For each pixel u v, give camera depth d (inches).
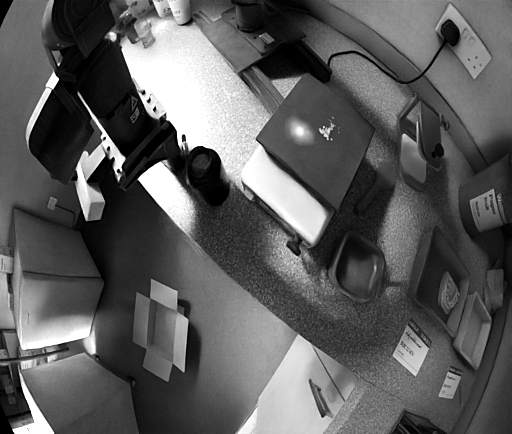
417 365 10.75
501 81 5.05
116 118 5.80
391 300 11.91
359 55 15.94
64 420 9.82
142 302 40.77
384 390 10.67
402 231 12.79
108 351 41.44
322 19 16.55
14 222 14.78
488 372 7.59
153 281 41.35
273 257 12.55
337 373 17.71
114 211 49.52
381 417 10.11
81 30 2.17
